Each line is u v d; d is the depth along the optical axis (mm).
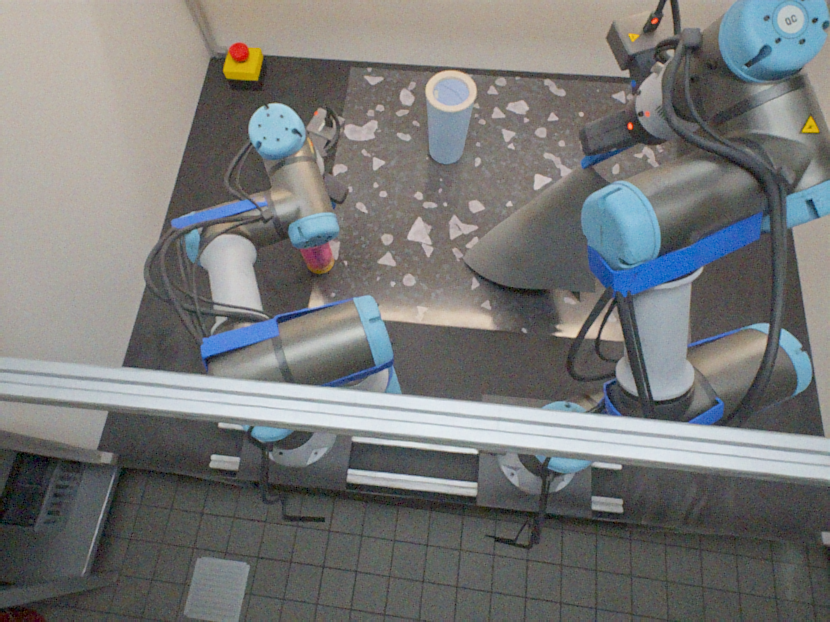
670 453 254
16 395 272
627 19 516
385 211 1092
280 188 657
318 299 1031
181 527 1690
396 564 1638
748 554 1625
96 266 898
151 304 1037
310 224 647
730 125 405
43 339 793
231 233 628
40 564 1480
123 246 968
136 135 979
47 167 772
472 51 1170
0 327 715
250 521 1691
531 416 262
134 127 971
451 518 1678
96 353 919
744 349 510
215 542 1673
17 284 736
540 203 792
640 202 370
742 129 398
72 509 1525
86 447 917
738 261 1036
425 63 1213
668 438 260
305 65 1227
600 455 255
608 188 388
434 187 1109
